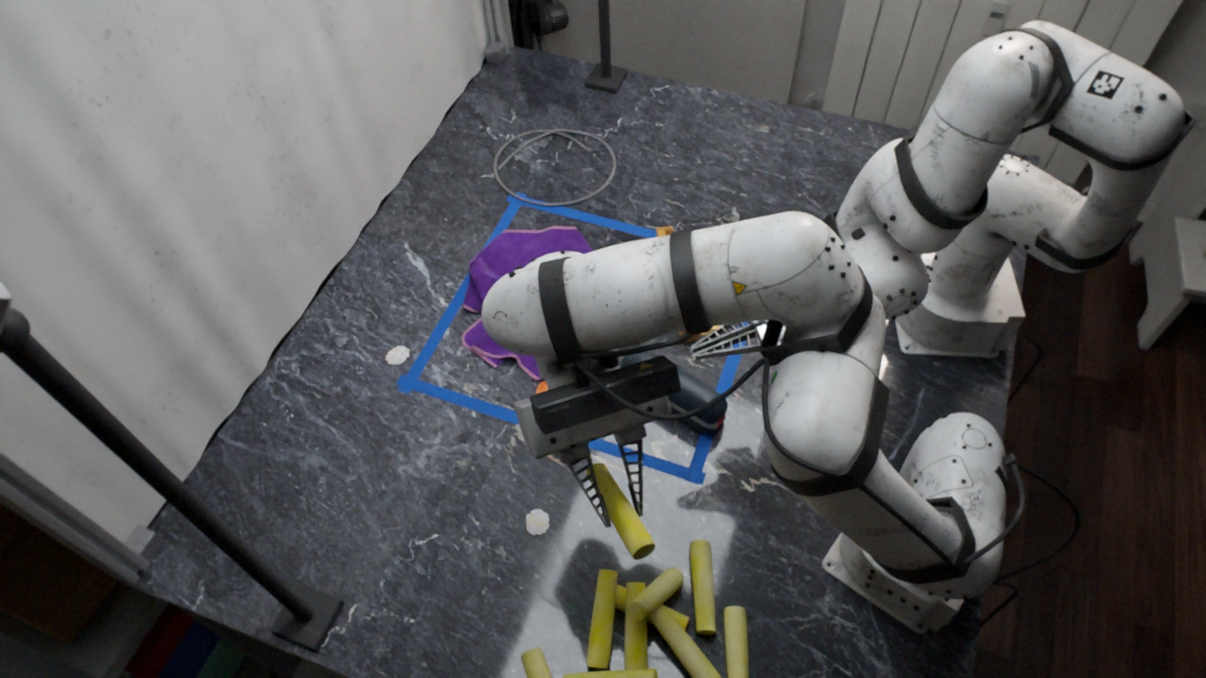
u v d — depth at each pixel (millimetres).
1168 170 2056
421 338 1171
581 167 1356
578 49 2239
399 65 1260
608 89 1455
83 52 767
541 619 942
